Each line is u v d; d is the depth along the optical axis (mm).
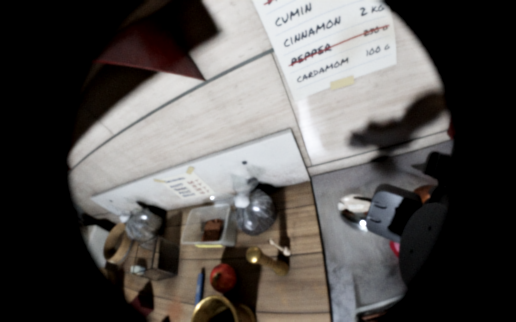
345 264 347
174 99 352
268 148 421
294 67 295
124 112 374
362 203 384
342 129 395
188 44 272
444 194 151
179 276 491
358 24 236
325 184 488
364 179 447
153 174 542
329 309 307
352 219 377
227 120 388
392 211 149
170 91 337
